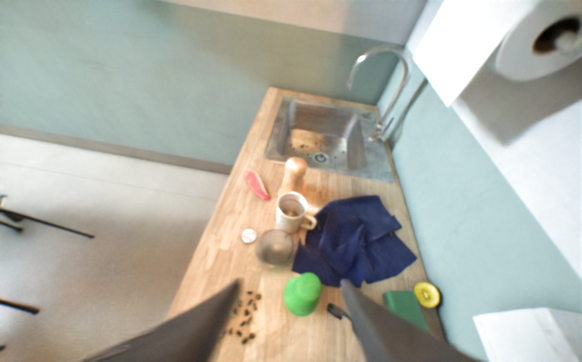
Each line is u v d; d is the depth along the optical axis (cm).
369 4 82.6
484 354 37.1
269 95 105.1
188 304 43.9
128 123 151.1
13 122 167.8
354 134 102.8
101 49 111.5
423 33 78.2
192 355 6.3
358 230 57.6
